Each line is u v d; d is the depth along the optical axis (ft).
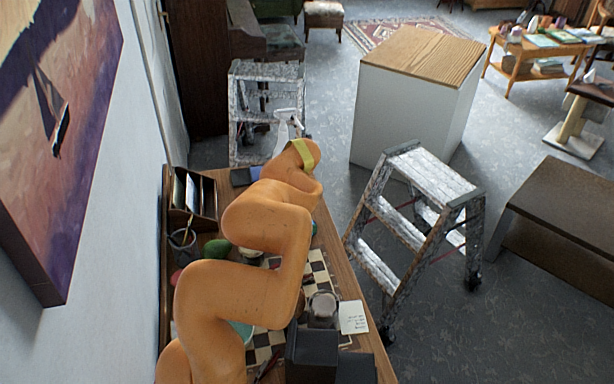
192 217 4.385
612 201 7.147
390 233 8.329
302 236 2.098
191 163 9.716
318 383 3.185
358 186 9.383
